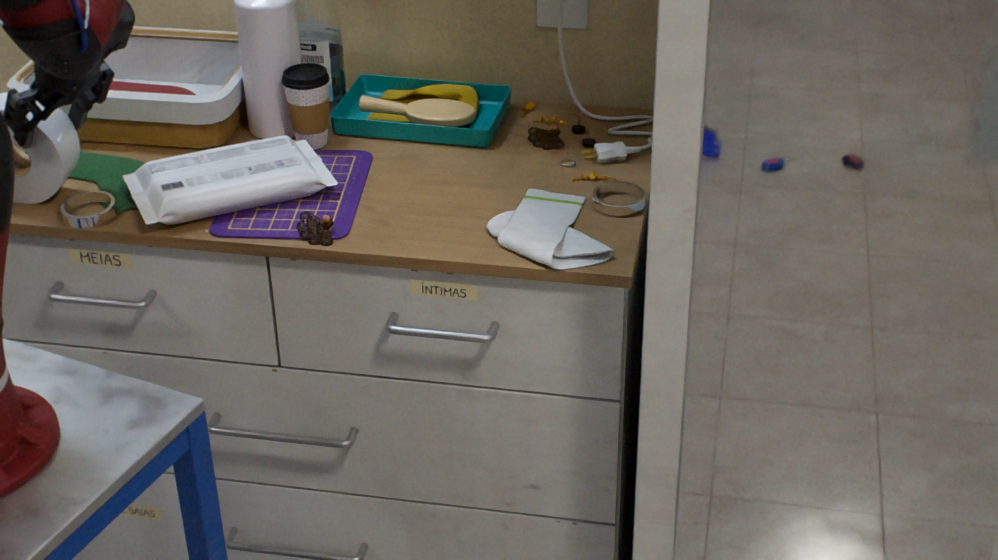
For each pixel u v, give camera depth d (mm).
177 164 1851
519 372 1808
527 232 1764
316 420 1911
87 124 1985
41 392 1571
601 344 1763
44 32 1456
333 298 1801
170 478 2017
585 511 1908
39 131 1789
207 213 1799
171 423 1521
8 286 1888
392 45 2121
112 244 1821
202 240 1777
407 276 1763
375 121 1989
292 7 1928
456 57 2112
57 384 1583
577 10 2032
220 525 1647
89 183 1904
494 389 1833
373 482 1950
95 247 1828
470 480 1917
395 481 1942
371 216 1819
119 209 1837
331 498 1980
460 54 2108
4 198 1358
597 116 2041
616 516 1915
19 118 1725
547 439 1856
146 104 1943
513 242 1734
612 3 2024
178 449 1537
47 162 1813
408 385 1852
